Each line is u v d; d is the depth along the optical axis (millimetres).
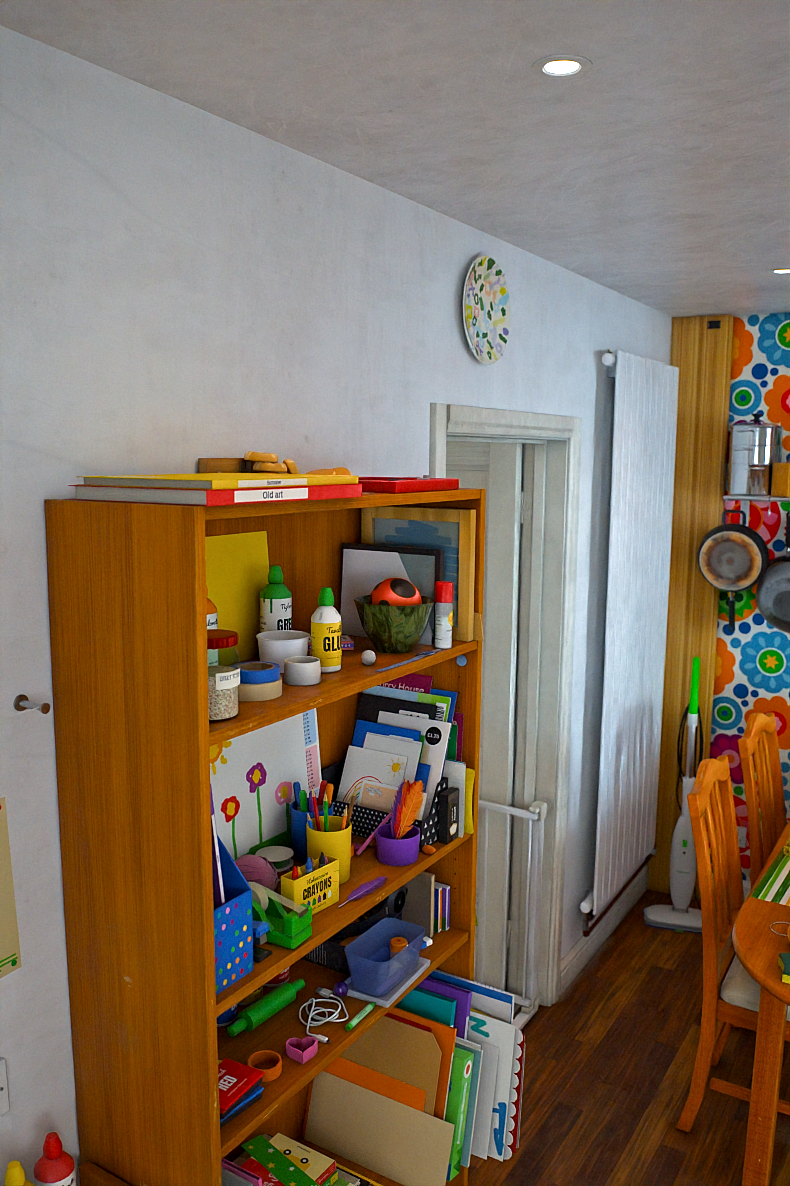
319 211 1805
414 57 1312
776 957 2108
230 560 1644
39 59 1257
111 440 1426
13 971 1348
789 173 1820
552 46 1268
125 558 1252
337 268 1869
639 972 3434
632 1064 2901
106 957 1372
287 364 1764
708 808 2579
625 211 2144
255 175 1644
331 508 1426
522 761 3158
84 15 1179
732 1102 2720
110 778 1319
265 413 1723
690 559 3850
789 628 3495
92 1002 1403
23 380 1286
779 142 1639
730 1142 2554
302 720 1849
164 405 1511
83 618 1310
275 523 1746
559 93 1438
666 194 1995
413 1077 1871
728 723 3892
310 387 1829
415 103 1490
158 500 1237
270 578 1664
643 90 1418
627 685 3397
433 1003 1941
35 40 1248
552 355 2799
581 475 3075
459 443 3115
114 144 1379
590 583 3228
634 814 3612
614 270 2843
